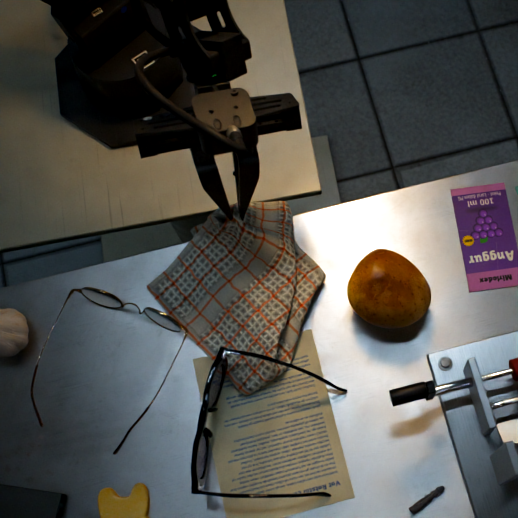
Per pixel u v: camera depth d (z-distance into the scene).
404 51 1.894
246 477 0.775
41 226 0.997
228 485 0.773
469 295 0.827
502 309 0.822
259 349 0.789
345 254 0.840
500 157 1.814
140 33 0.978
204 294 0.816
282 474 0.775
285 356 0.802
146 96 0.999
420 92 1.862
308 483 0.773
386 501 0.768
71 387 0.802
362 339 0.814
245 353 0.766
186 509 0.767
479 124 1.838
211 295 0.812
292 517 0.765
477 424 0.779
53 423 0.792
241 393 0.798
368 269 0.771
